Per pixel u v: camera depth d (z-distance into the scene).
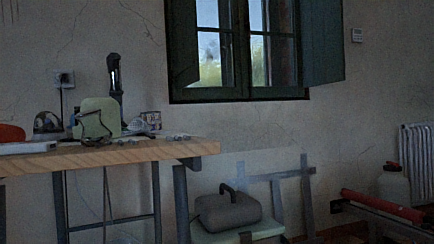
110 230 1.323
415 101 2.089
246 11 1.573
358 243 1.728
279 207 1.623
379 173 1.961
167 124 1.417
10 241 1.184
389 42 1.984
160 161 1.406
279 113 1.656
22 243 1.198
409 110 2.067
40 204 1.220
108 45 1.312
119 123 0.758
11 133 0.578
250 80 1.601
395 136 2.016
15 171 0.437
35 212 1.214
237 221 1.085
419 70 2.101
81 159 0.470
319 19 1.521
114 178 1.328
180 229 0.665
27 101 1.199
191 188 1.465
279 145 1.658
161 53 1.402
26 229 1.203
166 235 1.420
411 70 2.070
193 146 0.541
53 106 1.234
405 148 1.976
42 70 1.218
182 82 1.288
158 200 1.214
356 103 1.878
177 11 1.300
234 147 1.552
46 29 1.222
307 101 1.729
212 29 1.525
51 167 0.454
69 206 1.260
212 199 1.191
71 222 1.263
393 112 2.007
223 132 1.528
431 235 1.302
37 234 1.217
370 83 1.922
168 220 1.423
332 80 1.452
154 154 0.514
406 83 2.052
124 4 1.336
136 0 1.356
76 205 1.270
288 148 1.680
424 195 1.960
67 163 0.463
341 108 1.830
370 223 1.590
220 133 1.521
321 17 1.505
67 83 1.218
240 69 1.578
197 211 1.187
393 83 2.004
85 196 1.283
